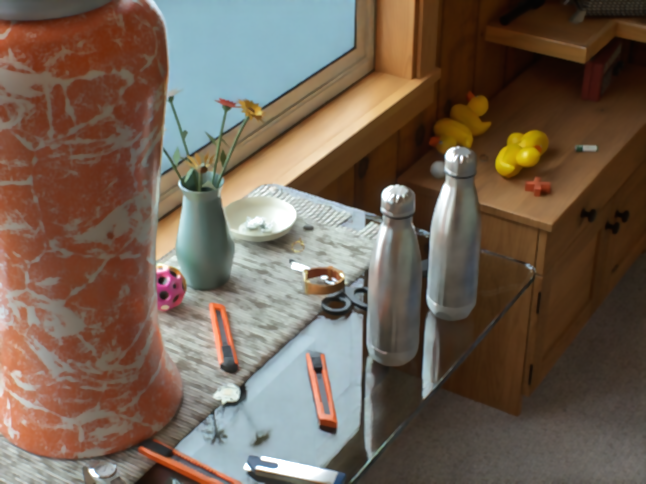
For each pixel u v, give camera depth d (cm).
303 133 245.6
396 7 260.4
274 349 179.1
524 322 272.4
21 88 131.3
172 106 184.7
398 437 279.9
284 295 190.5
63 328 151.5
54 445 158.9
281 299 189.6
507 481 268.1
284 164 235.0
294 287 192.3
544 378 297.7
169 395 165.8
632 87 310.8
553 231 261.9
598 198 283.3
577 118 296.4
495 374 283.5
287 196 215.6
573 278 287.8
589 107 301.3
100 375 156.5
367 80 266.2
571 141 286.6
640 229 327.9
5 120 133.3
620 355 305.4
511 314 273.3
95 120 135.3
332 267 192.8
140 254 152.0
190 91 217.7
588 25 291.9
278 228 205.9
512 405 285.0
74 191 139.9
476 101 286.5
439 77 272.3
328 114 252.6
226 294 190.7
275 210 208.8
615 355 305.4
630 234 320.6
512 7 301.1
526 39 287.9
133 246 149.9
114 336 154.6
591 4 293.0
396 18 261.6
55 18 132.7
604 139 287.4
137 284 153.9
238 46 226.4
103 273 148.6
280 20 235.9
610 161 279.0
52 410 157.9
